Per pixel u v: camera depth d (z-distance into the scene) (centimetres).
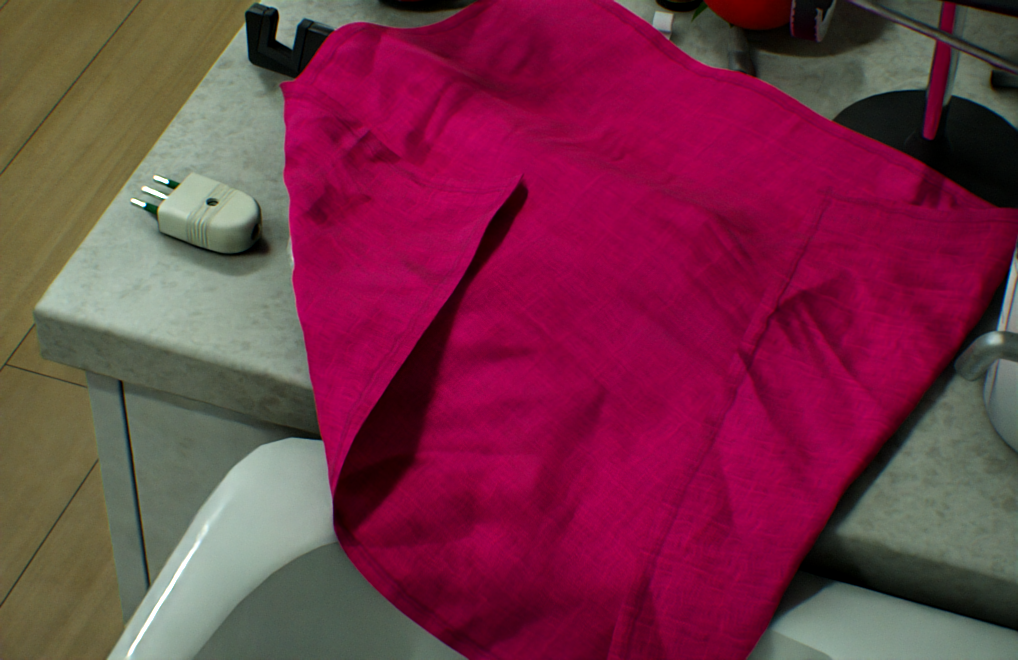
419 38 119.4
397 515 100.4
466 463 101.0
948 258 108.1
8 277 234.2
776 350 103.6
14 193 243.4
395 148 112.4
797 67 120.4
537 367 103.3
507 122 112.5
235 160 114.3
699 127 116.0
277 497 101.2
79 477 215.0
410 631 103.3
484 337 103.7
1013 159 113.9
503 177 109.5
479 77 117.1
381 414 102.5
